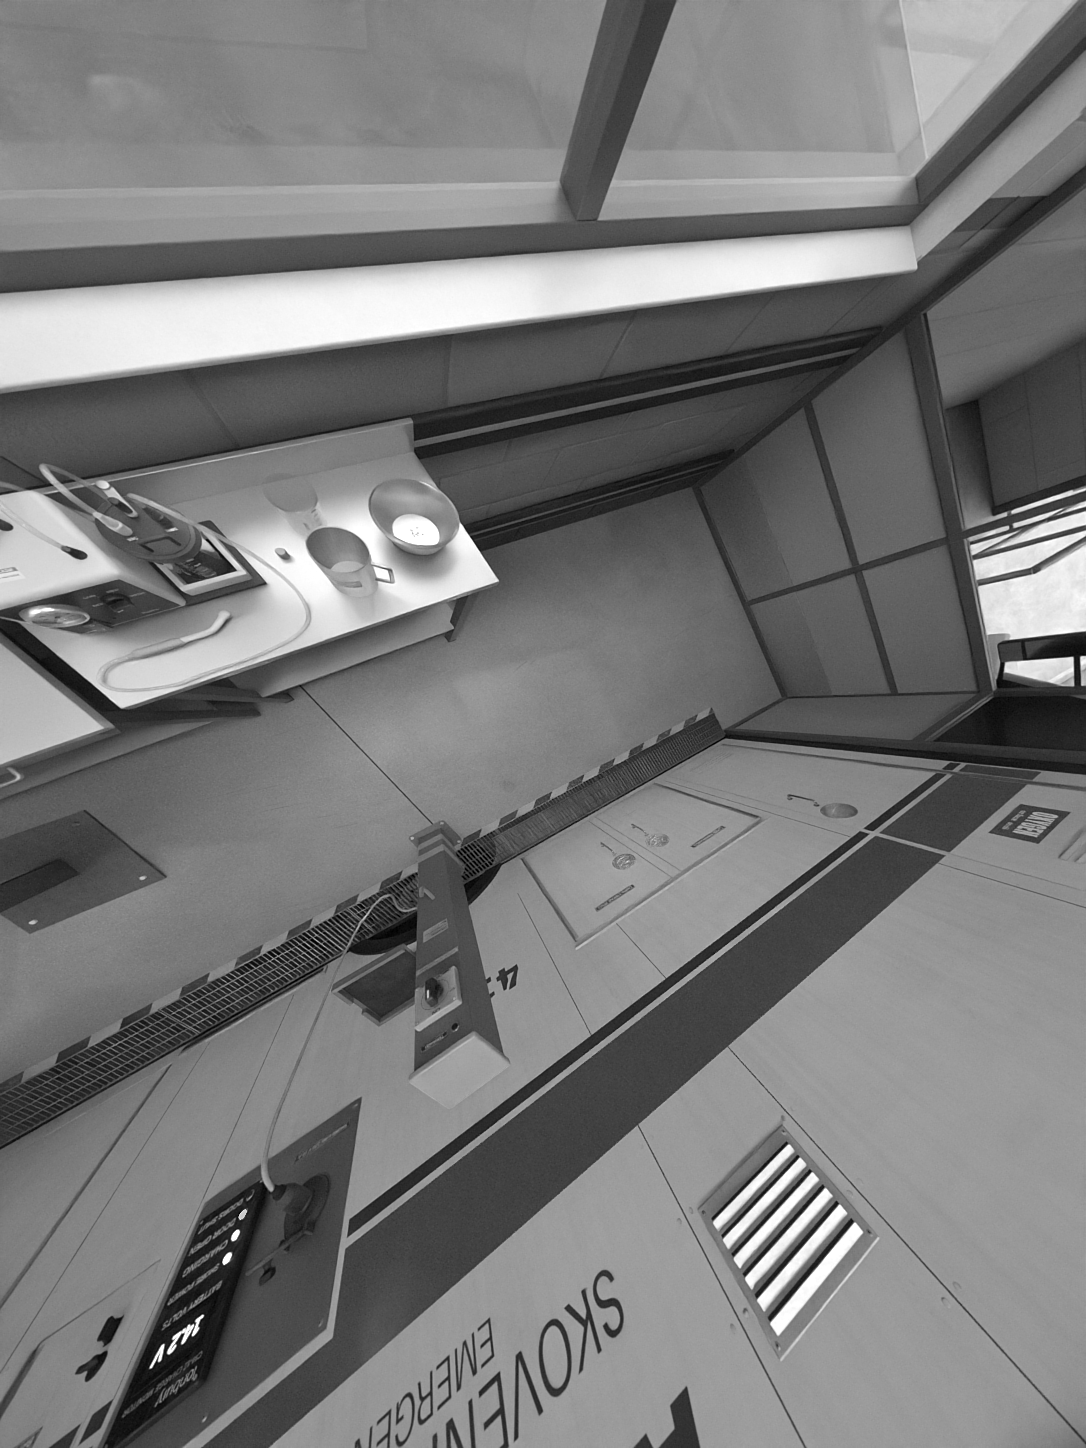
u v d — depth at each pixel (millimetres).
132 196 427
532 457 1086
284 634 774
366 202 501
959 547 1377
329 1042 1256
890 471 1396
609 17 437
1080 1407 383
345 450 727
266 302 508
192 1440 583
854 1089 664
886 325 1167
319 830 1621
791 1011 816
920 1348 440
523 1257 629
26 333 437
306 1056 1237
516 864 1900
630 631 2028
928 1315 456
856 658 1958
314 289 524
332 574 671
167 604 671
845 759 1637
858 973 835
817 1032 763
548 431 992
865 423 1364
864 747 1622
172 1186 991
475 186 542
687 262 711
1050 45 658
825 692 2236
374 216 506
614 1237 611
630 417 1089
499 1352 550
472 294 593
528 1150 765
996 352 1885
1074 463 2669
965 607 1475
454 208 537
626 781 2163
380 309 553
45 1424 664
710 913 1145
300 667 1243
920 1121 601
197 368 513
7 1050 1357
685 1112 725
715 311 808
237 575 696
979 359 1885
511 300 614
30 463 546
